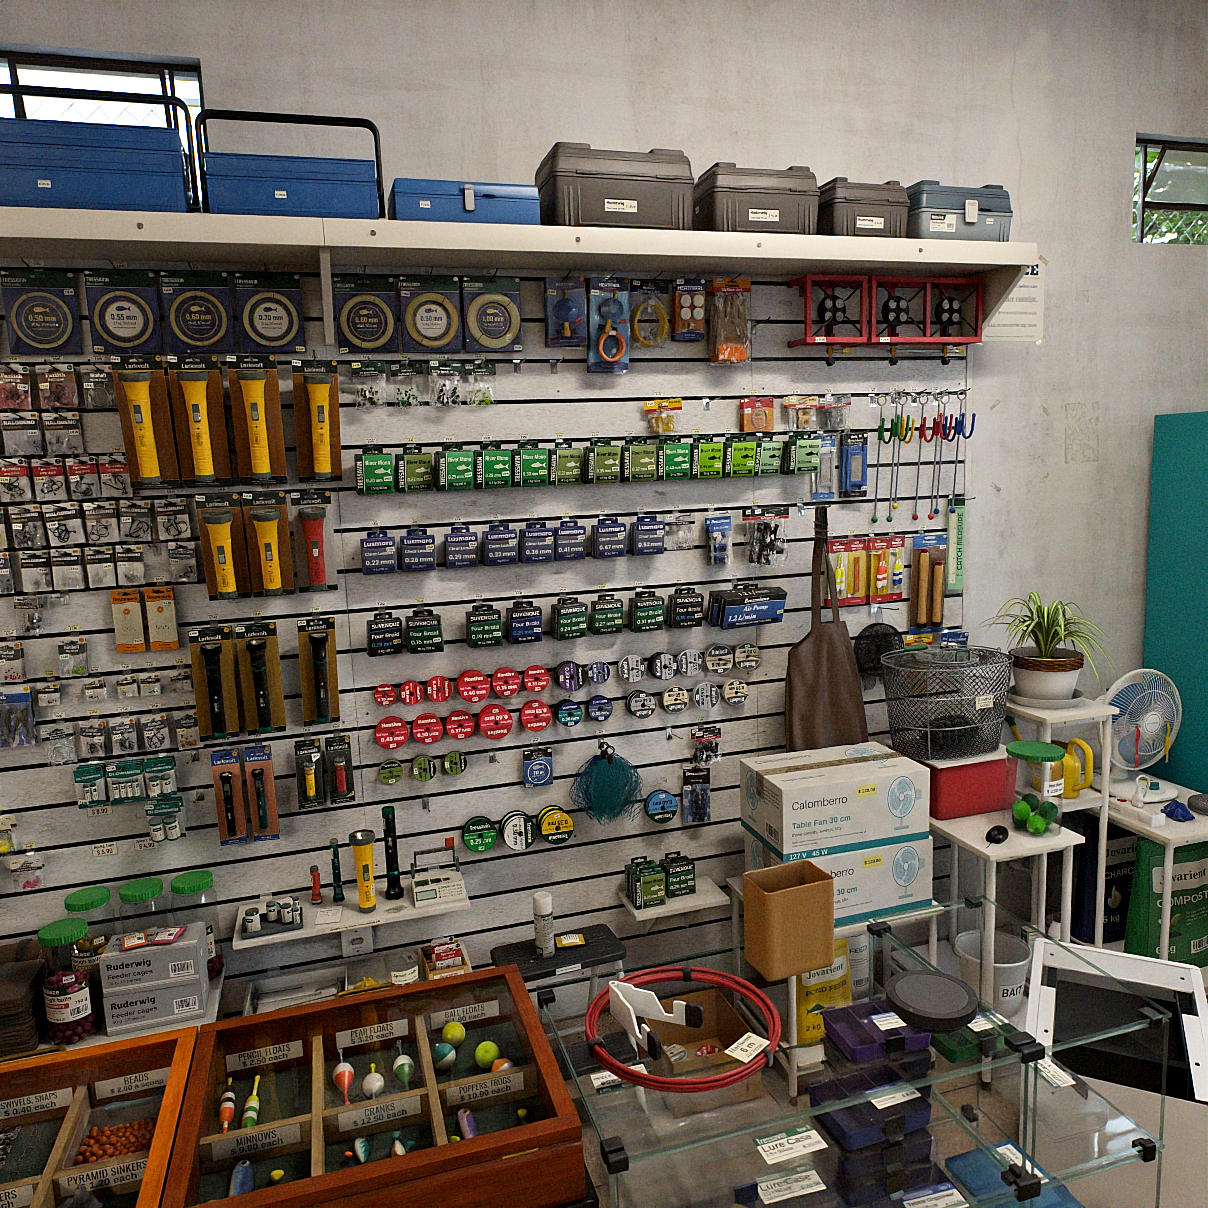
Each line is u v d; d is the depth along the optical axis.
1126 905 3.122
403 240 2.157
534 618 2.590
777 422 2.820
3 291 2.180
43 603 2.304
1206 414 2.995
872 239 2.505
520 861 2.762
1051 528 3.193
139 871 2.452
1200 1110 1.918
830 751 2.789
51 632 2.317
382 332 2.443
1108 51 3.013
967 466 3.034
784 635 2.922
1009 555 3.157
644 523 2.653
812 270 2.714
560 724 2.742
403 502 2.527
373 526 2.512
